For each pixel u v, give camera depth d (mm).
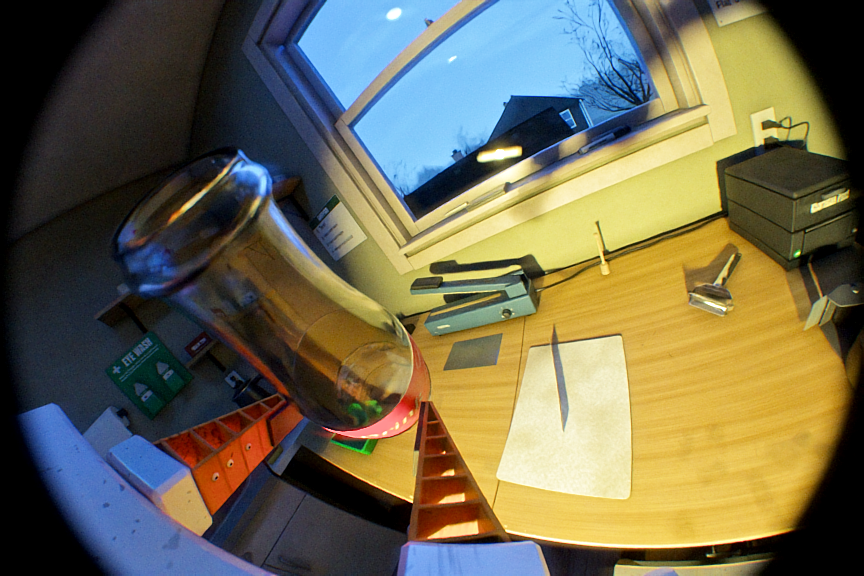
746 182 207
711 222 349
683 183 366
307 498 605
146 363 659
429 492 52
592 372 326
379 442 468
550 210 534
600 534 151
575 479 218
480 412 401
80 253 475
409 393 78
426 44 430
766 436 97
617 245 521
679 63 235
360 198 715
